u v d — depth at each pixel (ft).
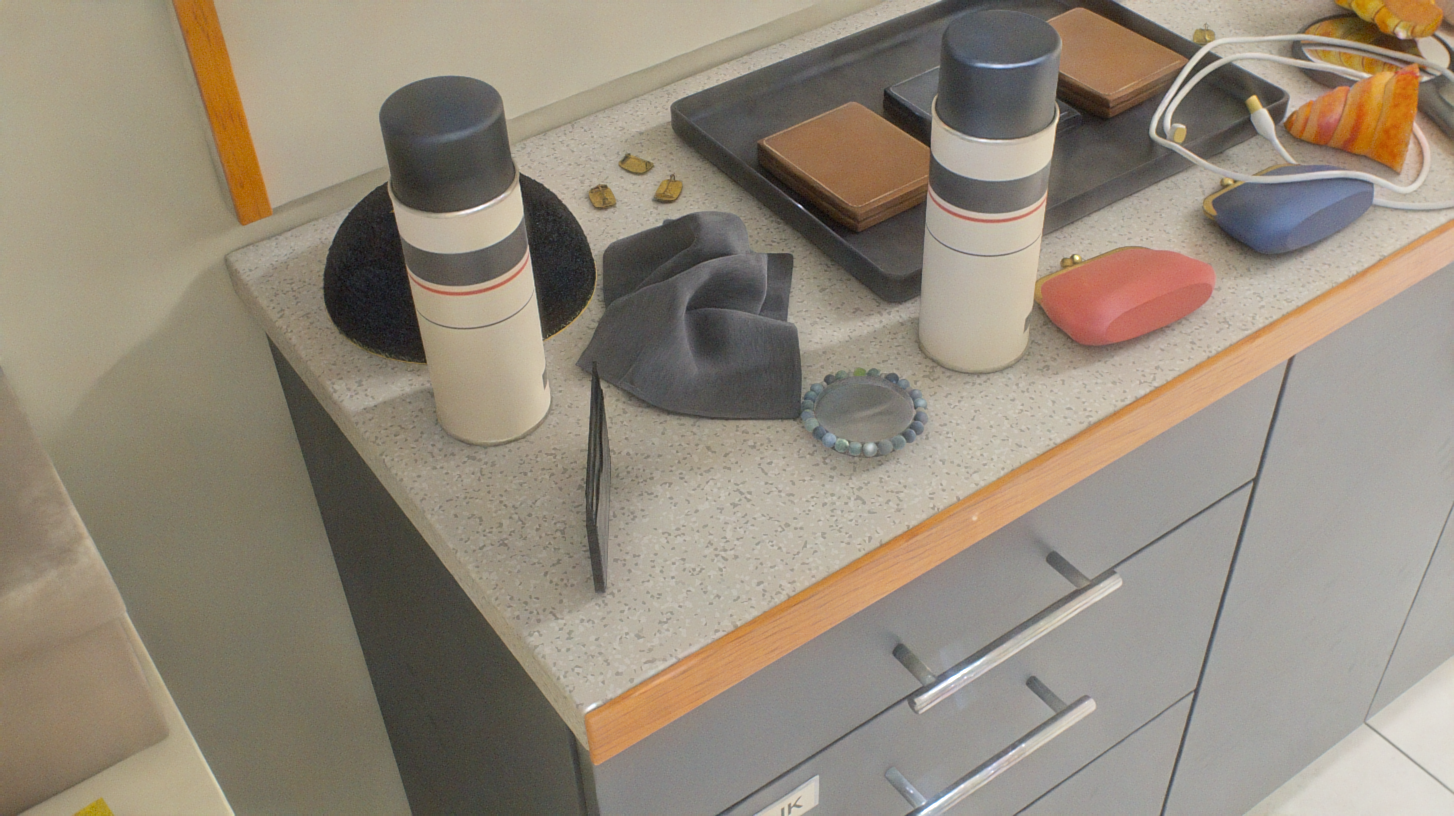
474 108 2.440
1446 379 4.026
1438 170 3.373
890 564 2.613
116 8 2.879
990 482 2.705
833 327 3.035
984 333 2.852
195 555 3.710
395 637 3.691
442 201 2.458
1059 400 2.853
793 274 3.168
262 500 3.739
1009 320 2.846
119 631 2.174
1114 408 2.834
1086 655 3.628
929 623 3.079
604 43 3.510
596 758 2.409
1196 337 2.976
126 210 3.113
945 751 3.457
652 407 2.876
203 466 3.578
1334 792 5.597
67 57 2.875
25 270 3.056
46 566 2.049
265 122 3.115
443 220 2.475
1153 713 4.101
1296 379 3.474
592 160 3.514
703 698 2.496
